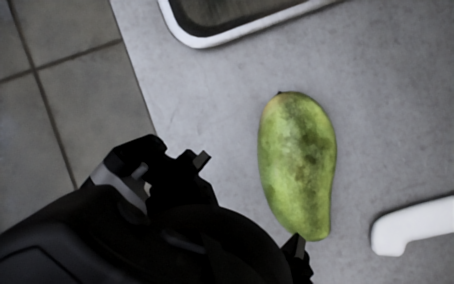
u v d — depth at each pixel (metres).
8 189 1.522
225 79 0.757
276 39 0.757
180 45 0.758
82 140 1.521
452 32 0.755
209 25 0.757
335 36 0.756
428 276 0.754
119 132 1.520
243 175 0.757
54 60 1.523
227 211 0.300
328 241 0.755
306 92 0.756
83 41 1.522
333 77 0.756
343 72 0.756
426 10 0.755
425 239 0.754
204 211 0.294
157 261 0.226
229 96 0.757
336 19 0.756
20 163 1.522
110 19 1.521
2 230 1.522
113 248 0.219
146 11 0.758
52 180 1.521
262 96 0.757
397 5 0.755
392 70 0.755
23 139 1.522
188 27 0.748
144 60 0.758
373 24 0.756
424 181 0.754
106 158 0.332
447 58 0.755
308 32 0.756
